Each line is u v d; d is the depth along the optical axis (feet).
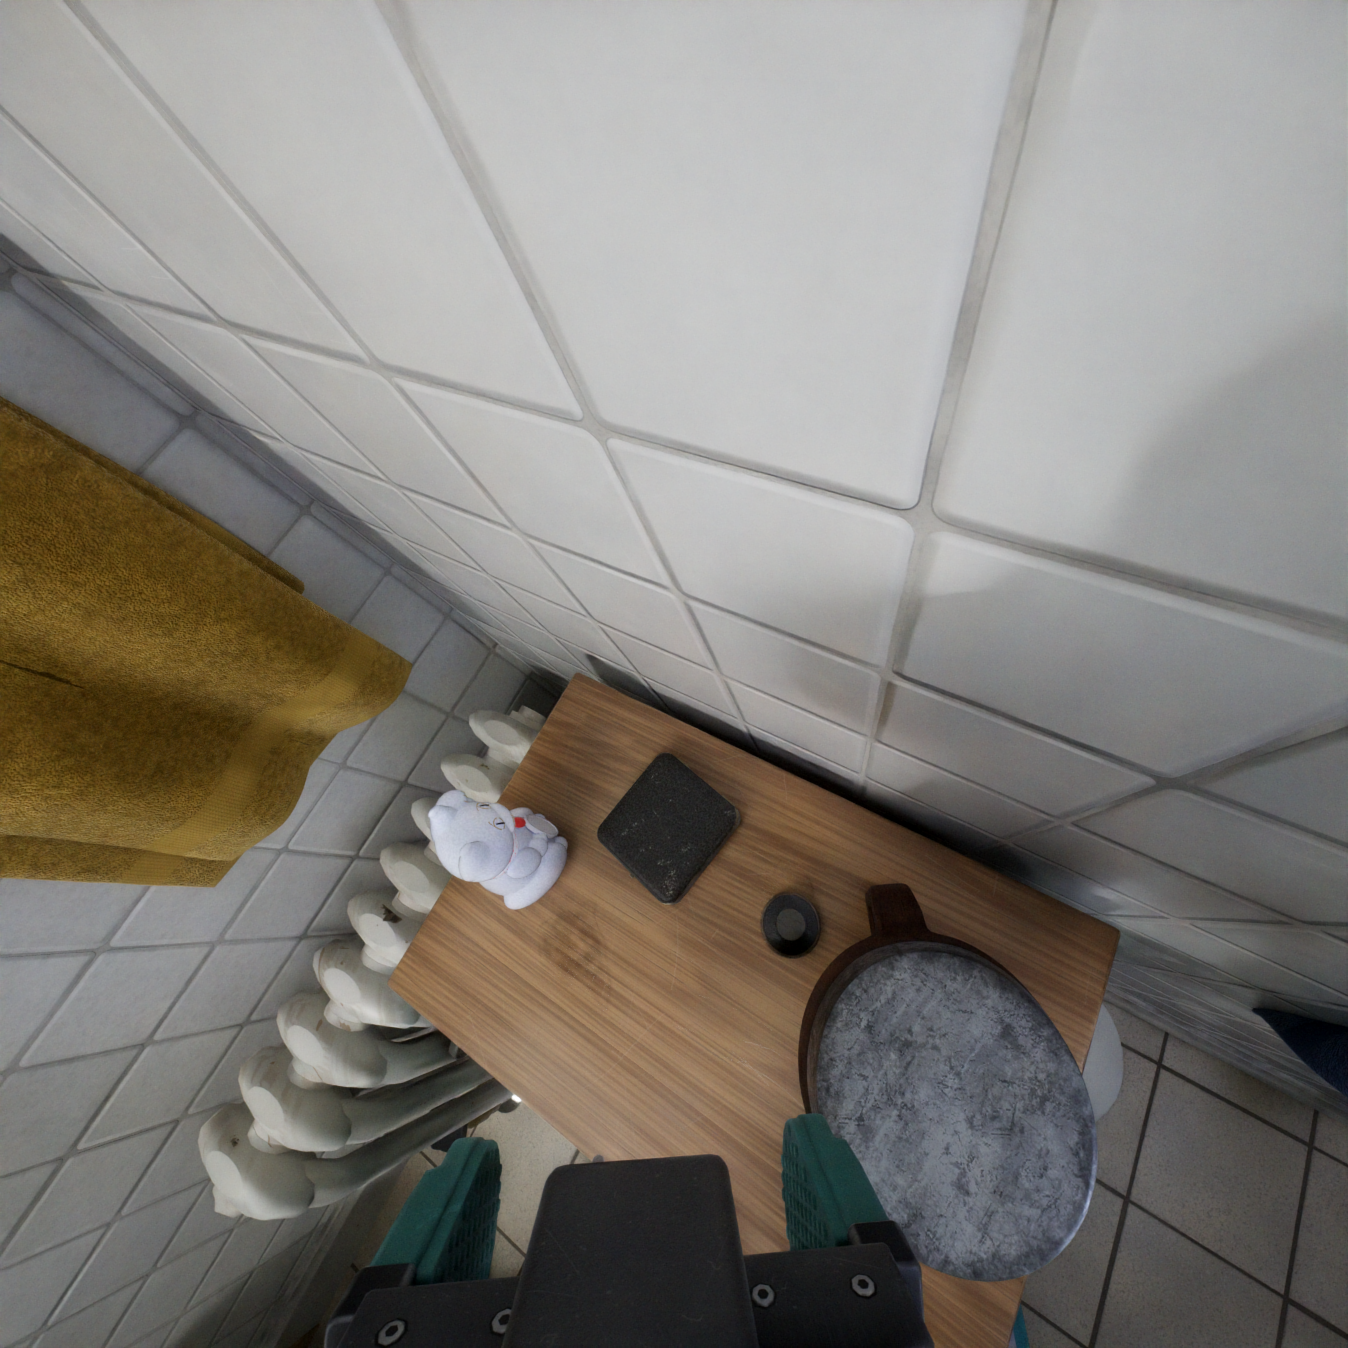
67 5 0.430
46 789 1.168
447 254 0.469
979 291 0.297
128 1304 2.229
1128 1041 3.175
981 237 0.275
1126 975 2.295
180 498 1.460
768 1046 1.300
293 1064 2.002
